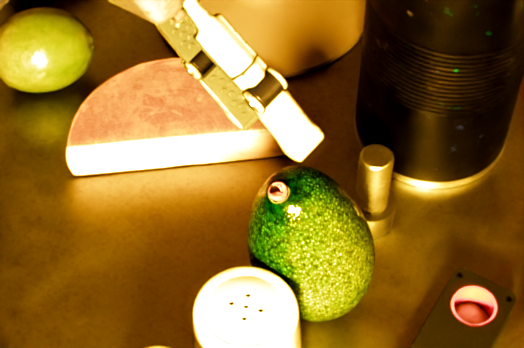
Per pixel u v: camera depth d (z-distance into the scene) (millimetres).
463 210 669
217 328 541
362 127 682
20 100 723
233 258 651
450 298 613
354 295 588
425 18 562
